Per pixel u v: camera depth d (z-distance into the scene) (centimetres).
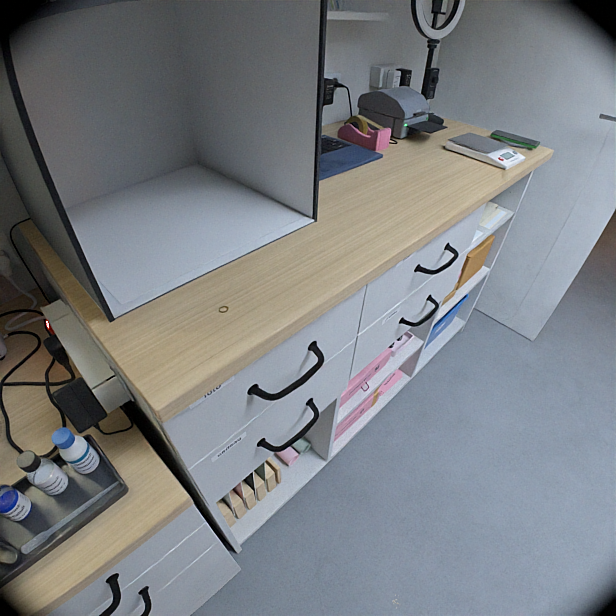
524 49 114.0
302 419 76.1
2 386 56.5
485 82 130.2
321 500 117.4
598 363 162.4
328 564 103.3
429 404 145.4
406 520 113.0
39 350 63.8
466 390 150.7
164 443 57.9
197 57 66.5
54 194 34.3
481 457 128.9
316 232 65.4
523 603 93.6
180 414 44.6
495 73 125.8
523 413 142.6
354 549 106.5
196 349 44.6
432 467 126.2
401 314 86.5
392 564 103.4
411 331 131.7
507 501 116.9
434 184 82.5
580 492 118.1
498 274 168.5
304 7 45.7
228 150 75.3
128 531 42.9
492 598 95.4
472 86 134.6
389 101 100.6
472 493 119.3
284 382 60.7
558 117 118.3
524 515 113.3
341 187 79.5
